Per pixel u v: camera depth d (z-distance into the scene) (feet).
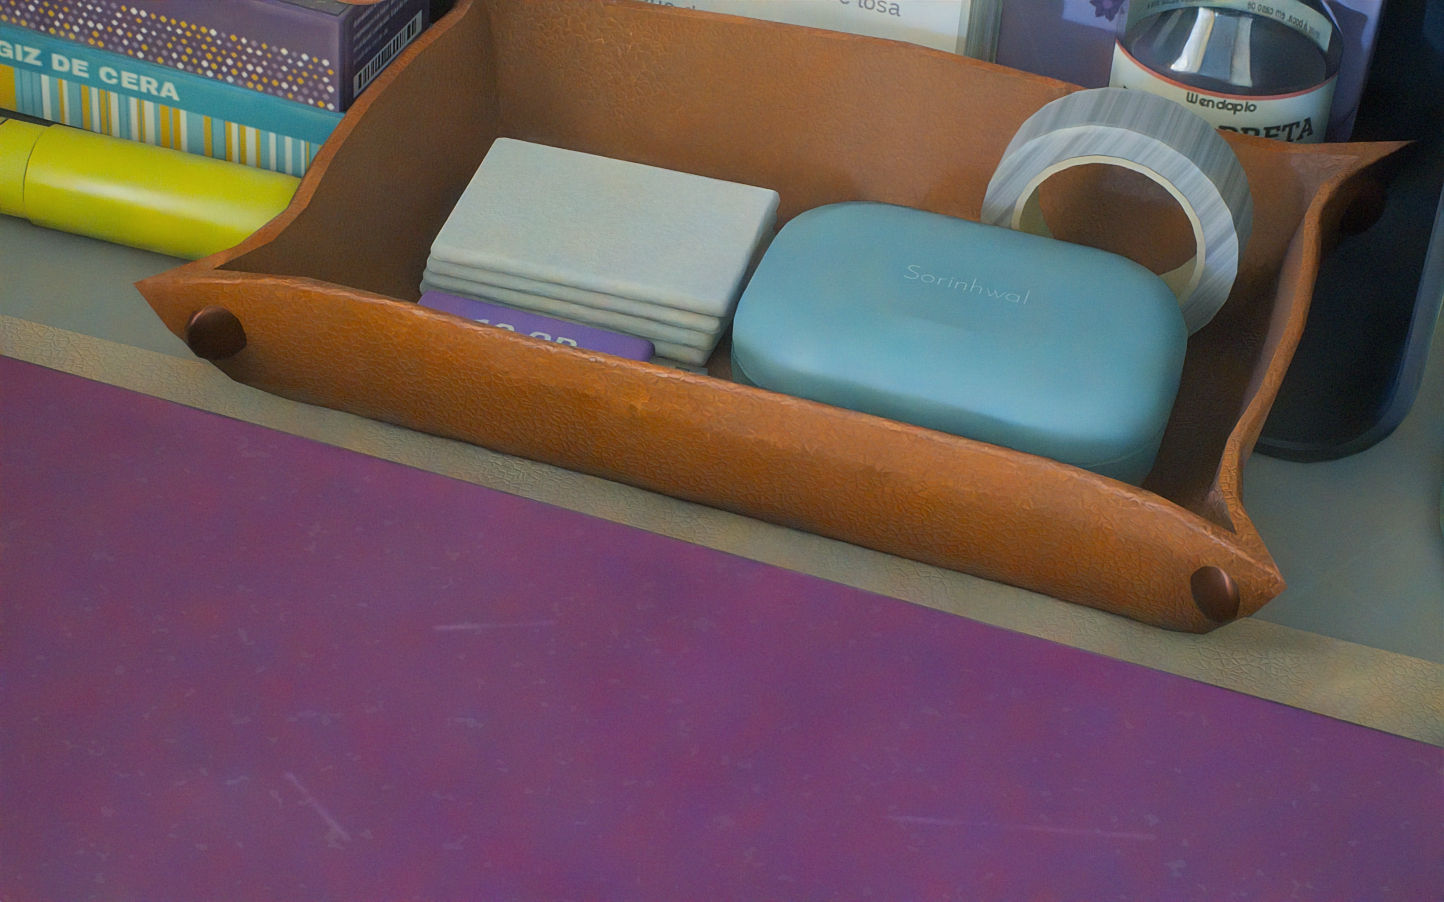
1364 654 1.415
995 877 1.128
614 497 1.471
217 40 1.630
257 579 1.231
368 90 1.572
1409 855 1.147
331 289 1.438
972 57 1.702
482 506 1.272
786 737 1.178
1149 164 1.515
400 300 1.436
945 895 1.120
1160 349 1.446
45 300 1.581
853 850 1.135
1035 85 1.614
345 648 1.203
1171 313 1.469
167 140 1.674
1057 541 1.389
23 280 1.593
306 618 1.215
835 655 1.214
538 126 1.695
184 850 1.118
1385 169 1.592
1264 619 1.442
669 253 1.545
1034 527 1.389
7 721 1.163
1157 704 1.202
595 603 1.230
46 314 1.571
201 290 1.436
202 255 1.595
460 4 1.644
